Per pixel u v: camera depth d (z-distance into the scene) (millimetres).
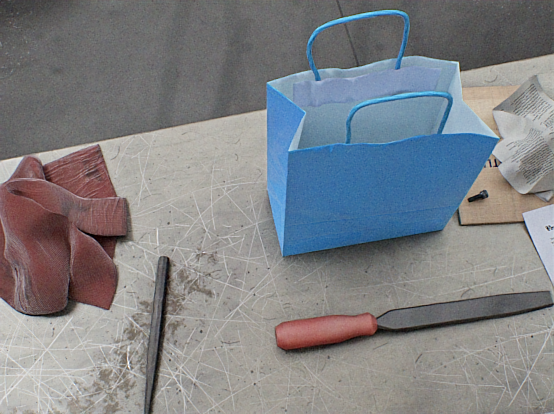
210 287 776
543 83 881
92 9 2014
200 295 772
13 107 1889
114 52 1959
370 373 742
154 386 735
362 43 1979
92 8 2016
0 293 768
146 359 745
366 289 777
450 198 719
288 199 672
